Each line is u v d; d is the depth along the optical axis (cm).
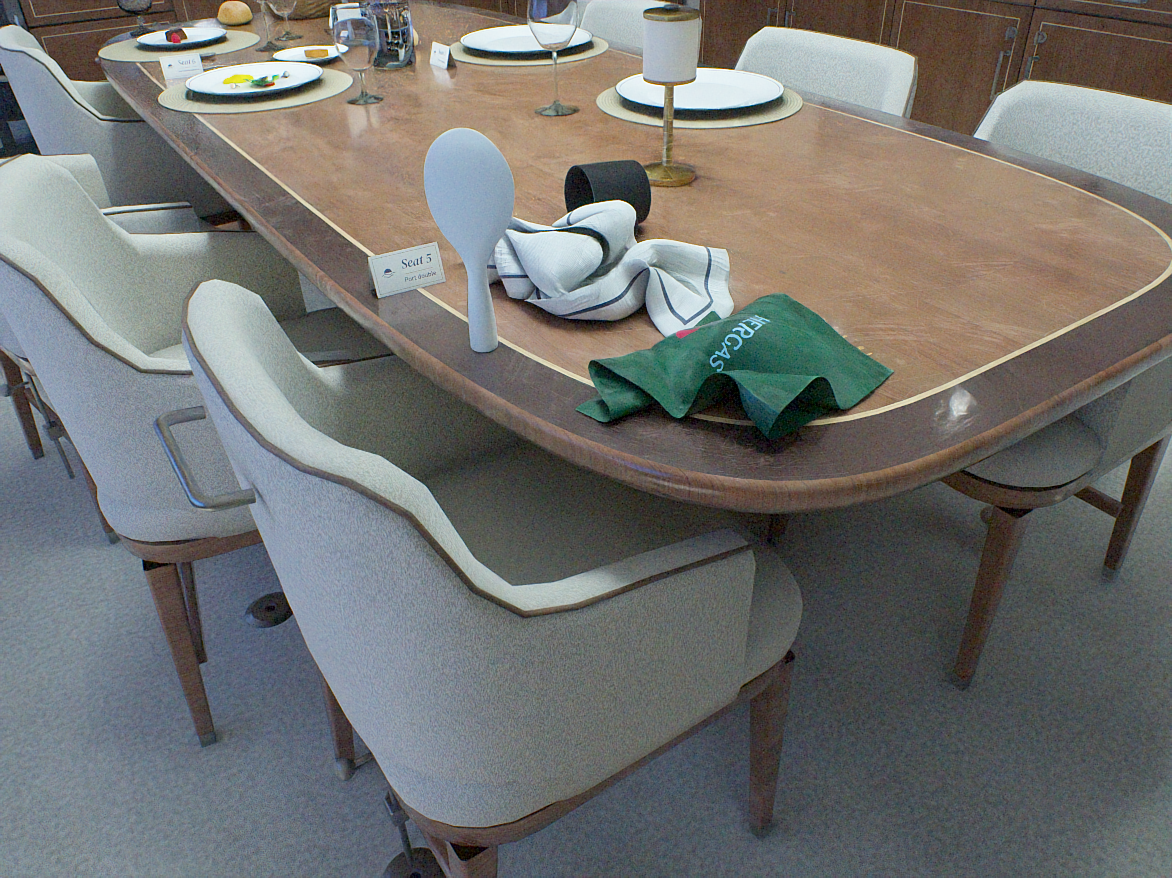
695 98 161.5
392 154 140.4
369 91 175.2
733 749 136.1
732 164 132.9
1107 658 149.2
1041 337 86.9
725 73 173.0
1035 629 154.9
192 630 134.5
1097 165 141.3
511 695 73.2
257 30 234.2
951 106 303.2
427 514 62.6
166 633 124.4
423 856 122.2
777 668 98.8
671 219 114.8
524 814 81.8
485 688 71.3
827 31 335.3
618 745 84.2
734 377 71.9
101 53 212.4
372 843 124.5
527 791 80.4
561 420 76.4
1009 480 121.0
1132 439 126.3
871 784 130.6
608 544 103.0
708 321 88.1
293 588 78.9
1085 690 143.8
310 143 146.4
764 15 358.2
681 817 126.9
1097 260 101.9
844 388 78.0
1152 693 143.0
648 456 71.8
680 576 77.7
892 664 149.2
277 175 133.0
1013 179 125.3
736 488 68.9
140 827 127.0
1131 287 95.9
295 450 62.4
